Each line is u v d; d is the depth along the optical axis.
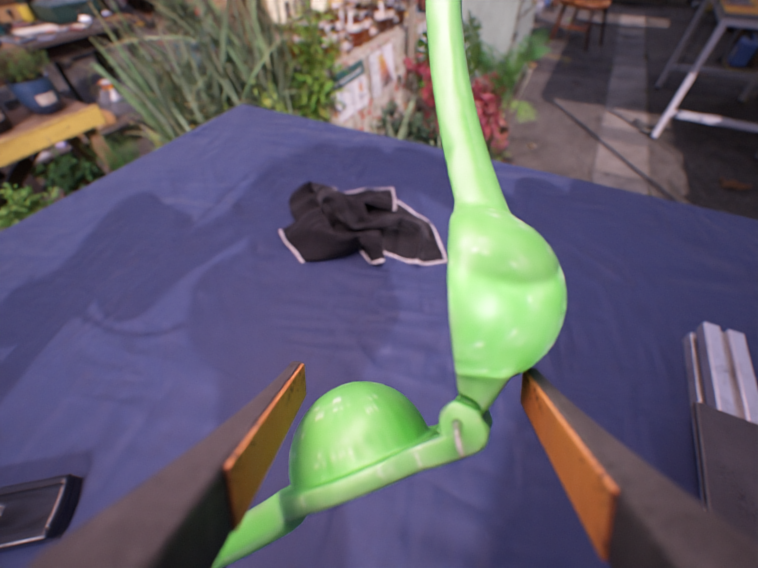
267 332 0.444
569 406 0.091
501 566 0.287
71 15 2.185
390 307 0.470
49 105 1.107
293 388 0.110
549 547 0.295
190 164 0.730
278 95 1.356
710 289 0.486
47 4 2.128
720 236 0.561
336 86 1.594
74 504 0.315
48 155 2.147
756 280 0.497
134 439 0.357
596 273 0.509
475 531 0.303
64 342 0.437
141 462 0.343
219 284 0.501
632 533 0.059
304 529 0.305
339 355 0.421
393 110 1.993
